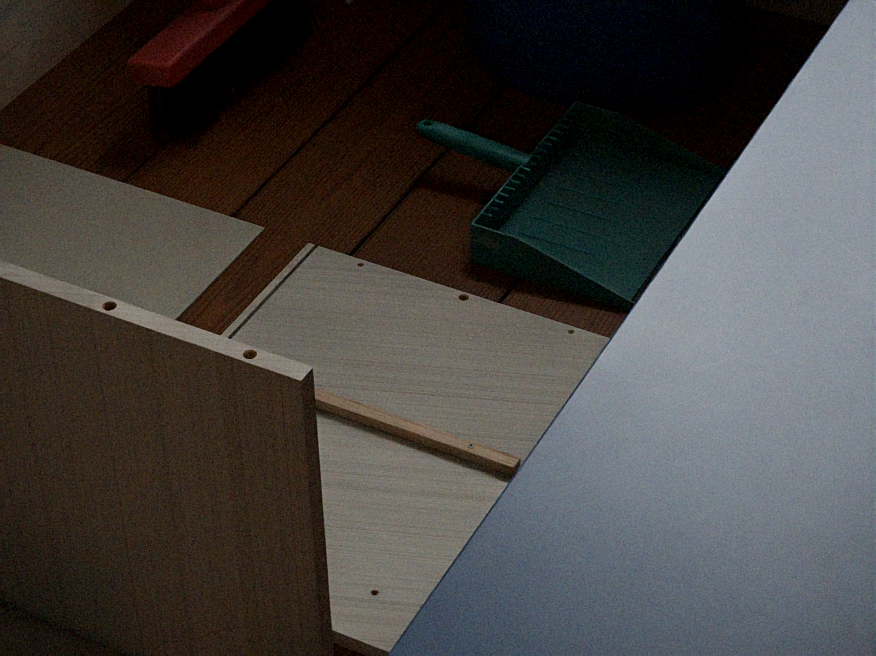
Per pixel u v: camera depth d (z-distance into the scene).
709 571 0.839
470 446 1.893
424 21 2.501
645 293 0.975
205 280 2.125
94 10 2.481
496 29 2.352
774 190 1.034
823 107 1.089
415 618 0.823
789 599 0.827
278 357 1.443
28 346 1.548
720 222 1.015
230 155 2.297
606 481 0.880
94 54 2.459
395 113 2.354
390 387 1.976
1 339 1.559
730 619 0.820
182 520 1.581
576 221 2.189
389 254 2.158
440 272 2.133
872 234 1.006
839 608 0.823
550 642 0.812
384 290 2.087
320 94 2.386
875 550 0.847
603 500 0.871
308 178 2.262
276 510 1.519
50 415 1.584
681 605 0.826
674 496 0.872
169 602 1.653
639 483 0.879
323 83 2.403
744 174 1.045
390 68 2.424
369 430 1.931
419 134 2.234
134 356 1.495
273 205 2.226
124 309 1.485
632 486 0.877
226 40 2.314
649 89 2.316
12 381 1.583
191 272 2.136
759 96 2.367
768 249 0.998
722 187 1.037
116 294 2.111
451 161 2.281
